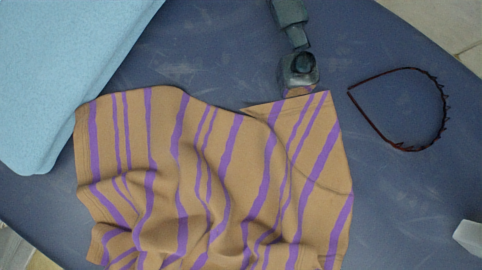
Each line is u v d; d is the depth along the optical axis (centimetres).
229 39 57.7
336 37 57.9
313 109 57.1
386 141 56.4
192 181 51.7
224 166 57.0
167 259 53.0
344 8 58.1
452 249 56.8
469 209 57.0
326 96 56.8
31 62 49.2
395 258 56.9
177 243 51.7
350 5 58.1
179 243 51.8
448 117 54.6
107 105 56.9
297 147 57.0
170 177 55.3
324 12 58.0
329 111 56.8
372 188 57.3
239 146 56.7
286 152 56.4
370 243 57.0
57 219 56.9
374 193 57.2
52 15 49.2
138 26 54.7
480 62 73.1
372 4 58.3
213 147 56.5
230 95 57.6
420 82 57.7
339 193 56.8
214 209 51.7
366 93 57.5
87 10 49.2
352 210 57.1
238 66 57.7
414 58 57.8
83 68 49.5
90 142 57.0
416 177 57.3
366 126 57.4
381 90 57.6
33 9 49.2
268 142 54.3
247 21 57.7
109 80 57.6
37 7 49.2
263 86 57.5
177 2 58.0
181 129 54.3
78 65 49.3
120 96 57.1
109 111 57.1
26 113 48.8
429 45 57.9
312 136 57.0
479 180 57.0
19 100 48.8
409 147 55.0
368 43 57.9
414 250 56.9
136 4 50.1
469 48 71.7
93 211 56.2
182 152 52.7
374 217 57.0
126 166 56.9
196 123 57.0
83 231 56.9
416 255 56.9
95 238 55.9
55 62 48.9
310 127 57.1
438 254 56.9
